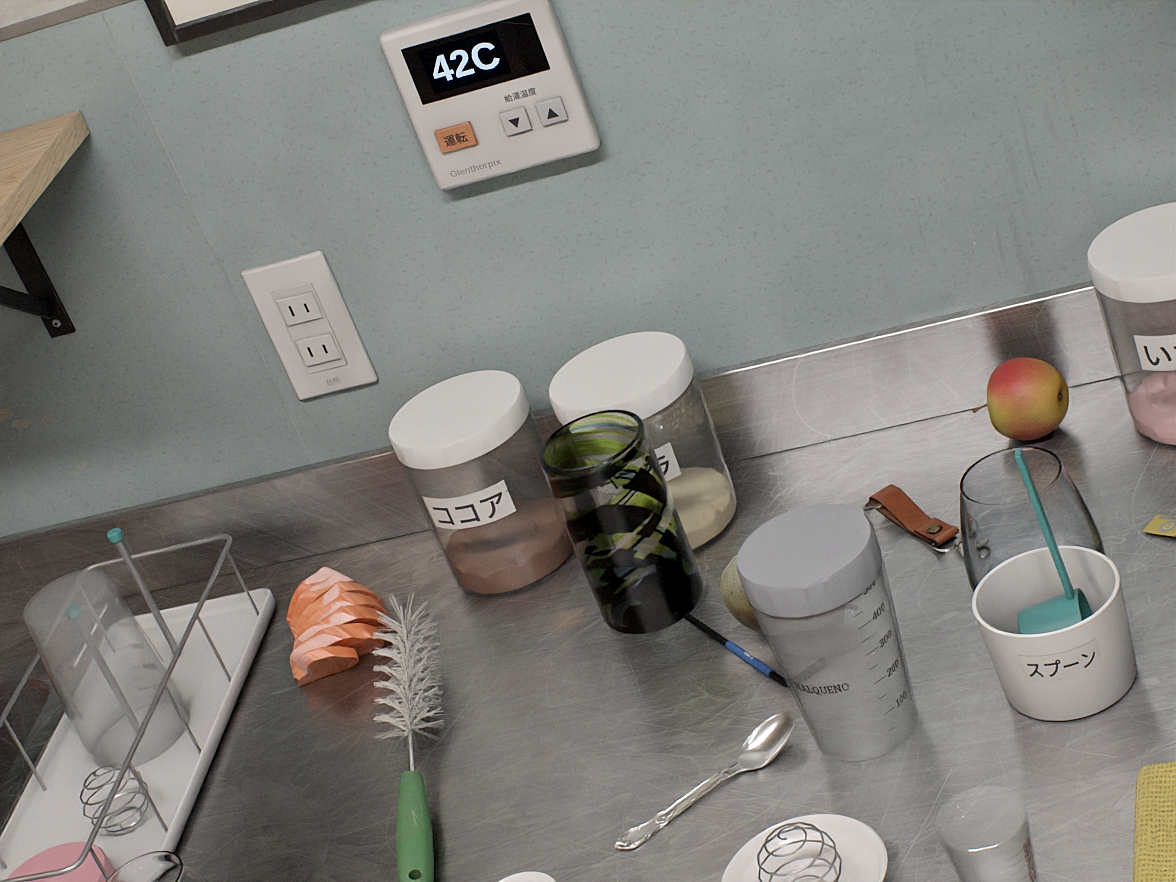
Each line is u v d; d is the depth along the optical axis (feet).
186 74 5.248
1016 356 5.318
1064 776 4.159
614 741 4.736
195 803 5.079
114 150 5.381
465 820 4.674
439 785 4.815
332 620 5.343
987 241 5.208
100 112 5.331
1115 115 5.002
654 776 4.584
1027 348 5.302
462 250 5.403
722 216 5.263
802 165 5.166
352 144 5.289
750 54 5.038
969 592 4.765
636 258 5.353
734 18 4.997
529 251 5.380
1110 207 5.122
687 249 5.322
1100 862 3.933
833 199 5.202
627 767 4.642
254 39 5.177
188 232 5.476
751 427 5.520
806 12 4.967
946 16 4.930
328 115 5.257
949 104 5.039
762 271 5.327
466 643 5.276
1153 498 4.833
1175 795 3.954
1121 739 4.194
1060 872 3.945
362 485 5.768
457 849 4.598
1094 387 5.308
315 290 5.495
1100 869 3.918
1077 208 5.134
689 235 5.301
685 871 4.293
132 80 5.275
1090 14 4.885
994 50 4.957
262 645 5.595
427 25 5.045
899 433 5.431
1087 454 5.070
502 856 4.527
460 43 5.050
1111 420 5.158
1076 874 3.927
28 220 5.518
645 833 4.428
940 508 5.084
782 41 5.011
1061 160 5.076
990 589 4.403
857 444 5.454
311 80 5.214
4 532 6.052
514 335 5.511
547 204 5.307
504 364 5.560
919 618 4.745
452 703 5.074
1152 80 4.947
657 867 4.332
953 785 4.244
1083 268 5.213
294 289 5.497
